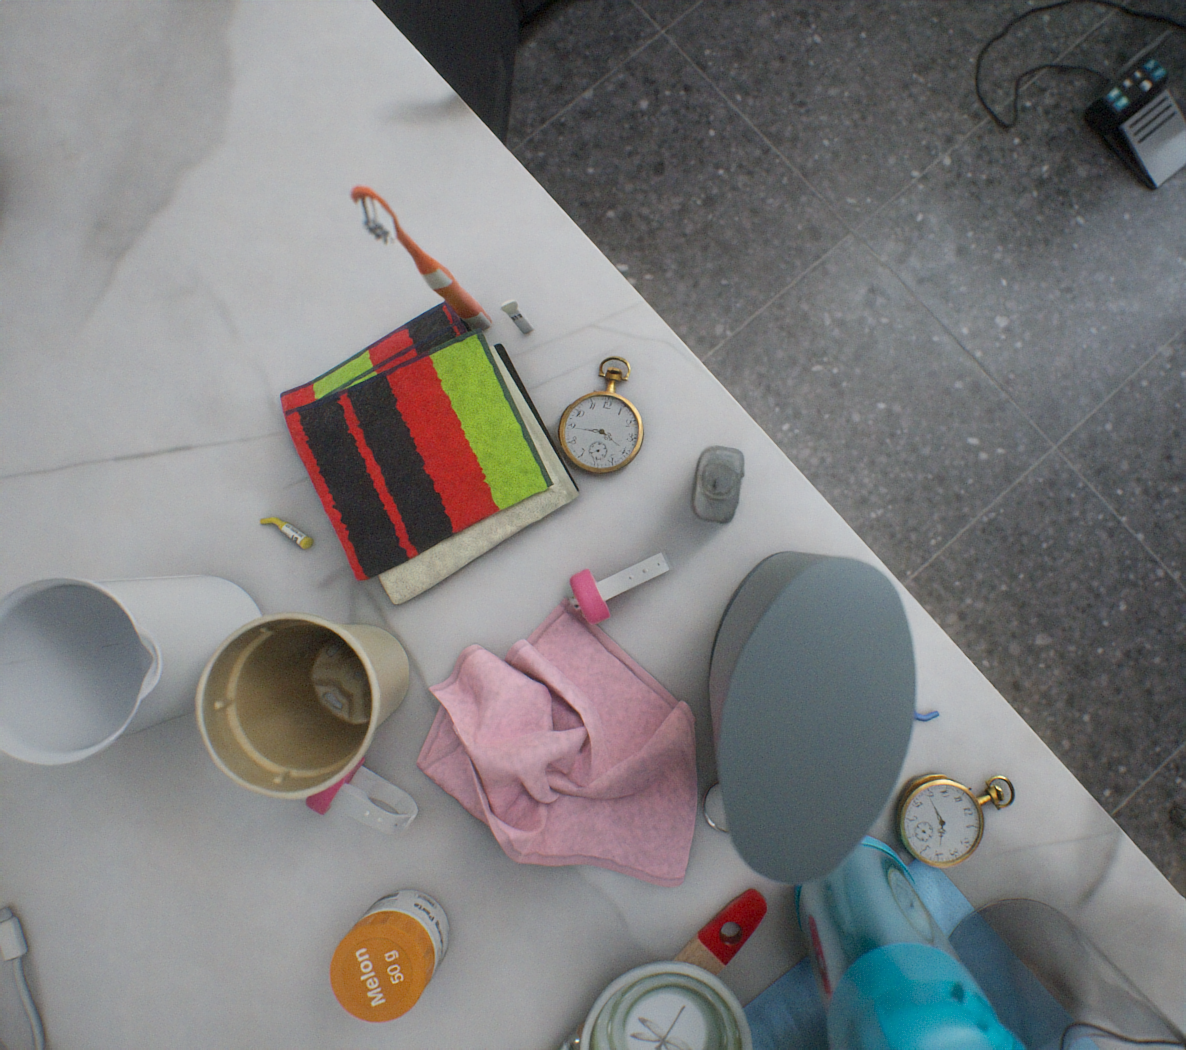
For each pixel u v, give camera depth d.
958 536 1.400
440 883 0.428
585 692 0.437
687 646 0.442
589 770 0.410
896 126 1.478
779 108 1.482
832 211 1.461
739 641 0.302
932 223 1.459
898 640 0.284
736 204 1.462
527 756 0.389
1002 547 1.398
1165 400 1.425
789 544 0.447
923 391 1.426
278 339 0.459
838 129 1.478
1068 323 1.440
